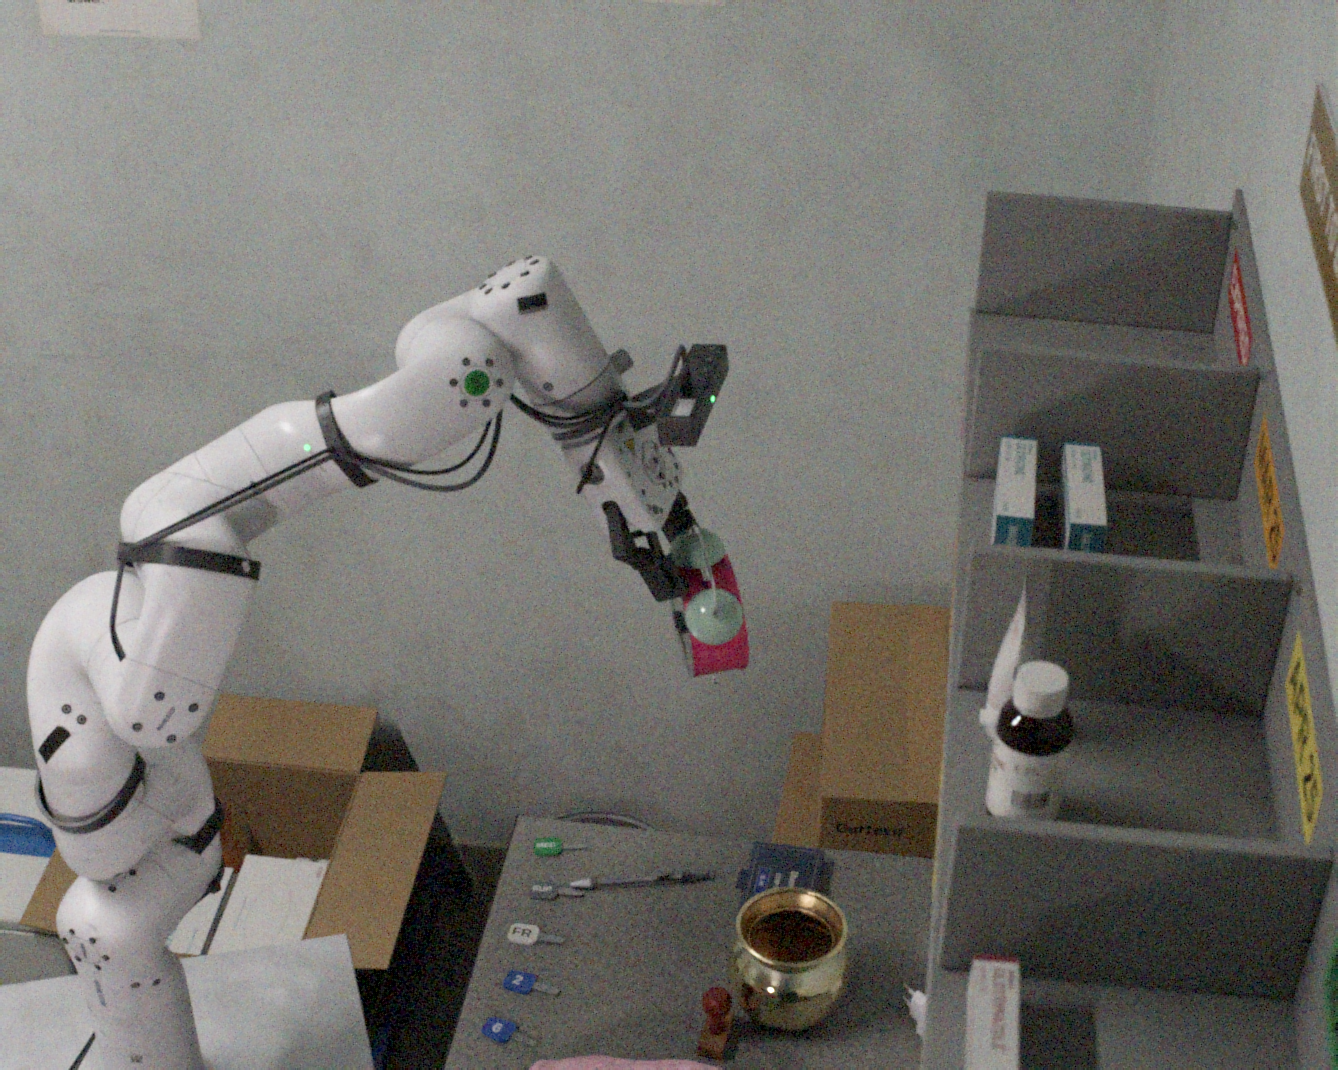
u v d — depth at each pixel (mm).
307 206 2702
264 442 1678
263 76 2604
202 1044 2117
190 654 1648
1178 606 1316
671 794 3185
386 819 2952
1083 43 2409
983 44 2431
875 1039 1965
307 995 2173
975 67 2449
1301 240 1395
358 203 2687
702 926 2087
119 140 2688
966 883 1140
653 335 2731
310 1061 2101
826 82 2491
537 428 2843
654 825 3228
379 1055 2868
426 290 2746
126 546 1652
